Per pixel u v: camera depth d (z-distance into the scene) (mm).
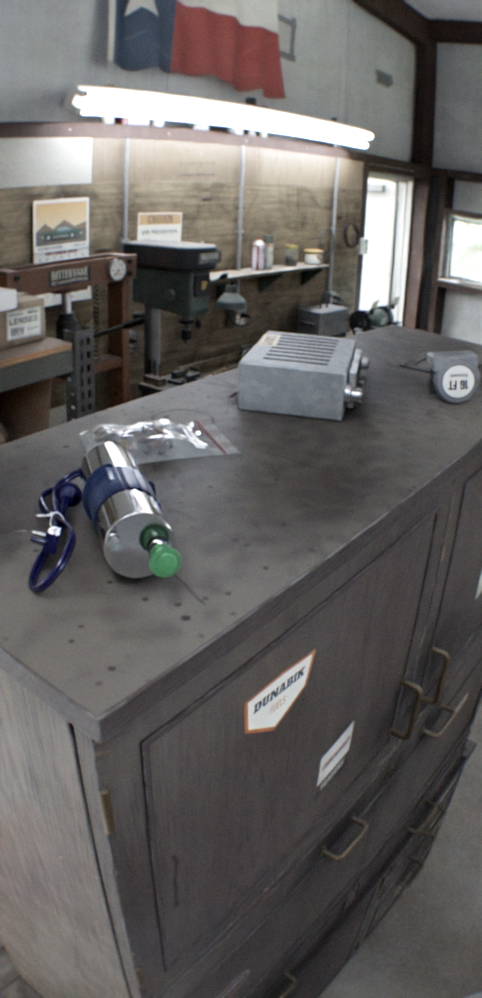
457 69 5010
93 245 2917
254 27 3324
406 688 942
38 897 645
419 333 1353
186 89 3254
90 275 2494
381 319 4456
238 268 3708
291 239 4068
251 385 845
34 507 609
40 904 654
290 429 810
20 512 599
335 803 854
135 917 524
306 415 845
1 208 2475
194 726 500
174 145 3077
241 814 625
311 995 1387
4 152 2382
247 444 762
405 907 1829
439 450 772
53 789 476
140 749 451
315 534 585
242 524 596
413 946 1689
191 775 520
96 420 815
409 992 1536
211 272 3598
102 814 440
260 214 3761
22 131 2405
